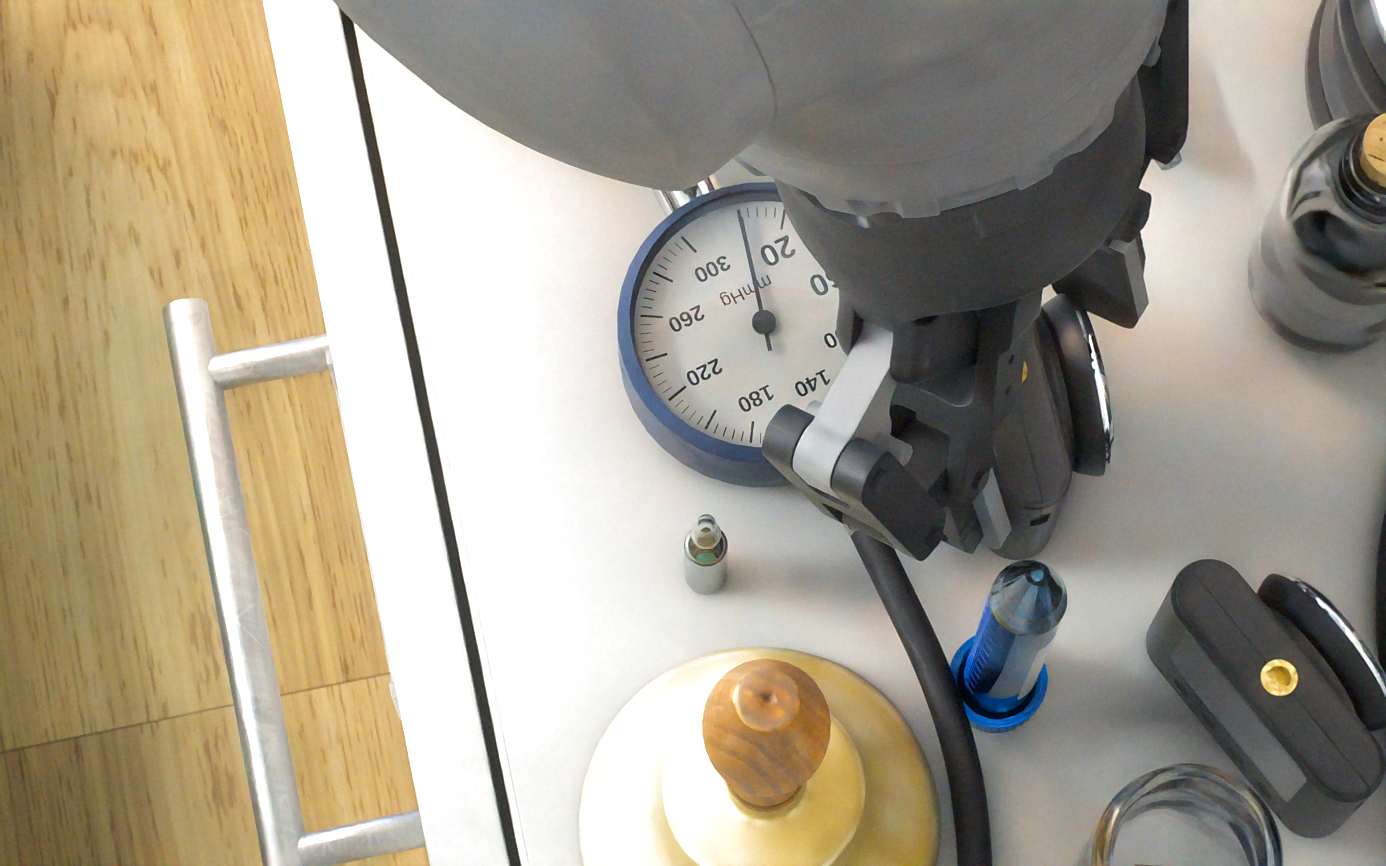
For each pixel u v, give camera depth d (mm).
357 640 1692
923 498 846
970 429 853
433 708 936
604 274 961
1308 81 968
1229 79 974
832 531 945
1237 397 954
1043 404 896
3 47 1759
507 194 966
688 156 634
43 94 1754
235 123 1751
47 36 1760
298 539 1703
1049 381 900
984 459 869
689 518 946
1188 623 885
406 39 635
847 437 816
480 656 938
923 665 921
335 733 1682
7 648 1691
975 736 933
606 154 639
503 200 965
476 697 937
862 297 804
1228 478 949
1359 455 950
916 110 692
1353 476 949
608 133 630
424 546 945
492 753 1001
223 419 1043
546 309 959
